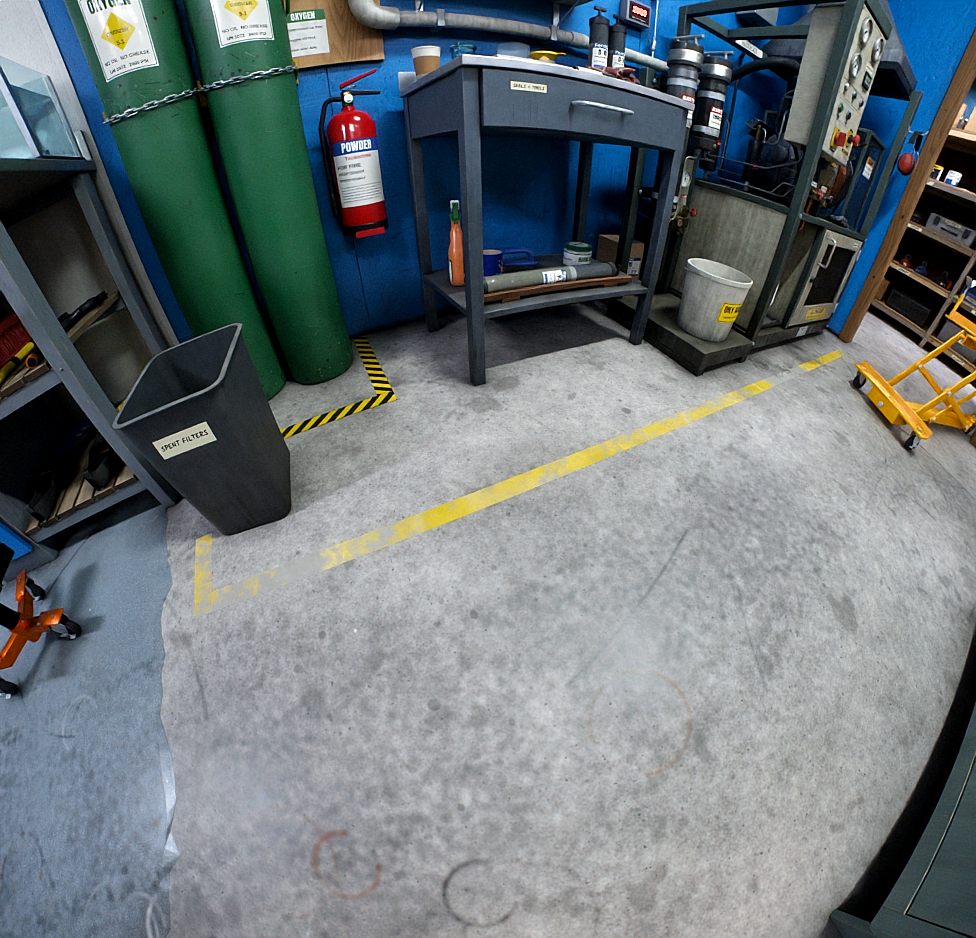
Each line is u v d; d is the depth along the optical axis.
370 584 0.683
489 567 0.707
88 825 0.294
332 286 0.988
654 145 0.706
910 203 0.842
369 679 0.563
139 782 0.376
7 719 0.365
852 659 0.506
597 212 1.357
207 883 0.293
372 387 1.112
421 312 1.395
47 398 0.743
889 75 0.527
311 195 0.768
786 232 0.867
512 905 0.324
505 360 1.195
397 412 1.024
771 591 0.634
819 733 0.430
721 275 1.112
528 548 0.733
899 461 0.880
